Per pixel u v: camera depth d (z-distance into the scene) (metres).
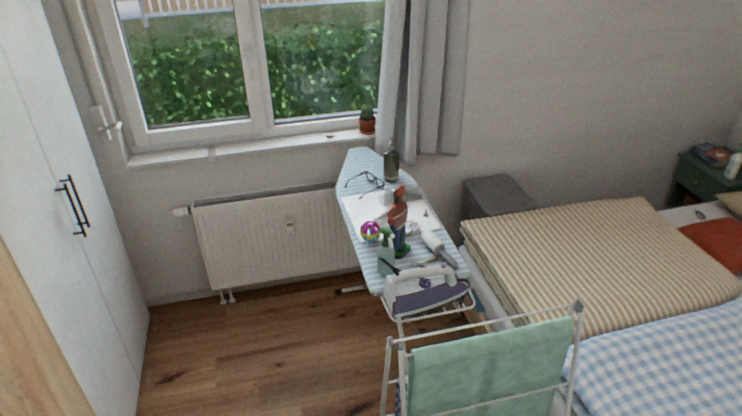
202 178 2.615
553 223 2.532
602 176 3.282
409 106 2.451
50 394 1.525
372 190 2.268
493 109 2.812
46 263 1.637
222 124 2.561
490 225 2.522
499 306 2.254
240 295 3.030
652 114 3.105
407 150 2.590
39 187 1.667
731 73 3.081
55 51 1.971
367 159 2.562
